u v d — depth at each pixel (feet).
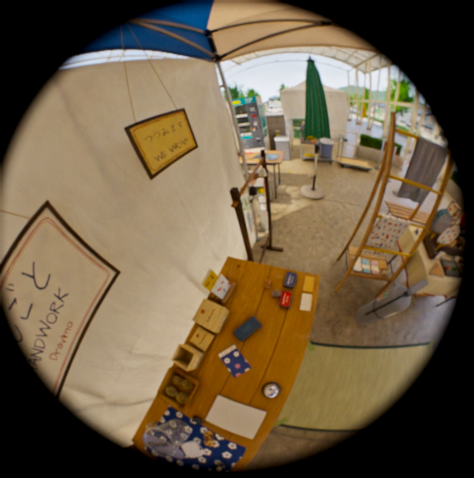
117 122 0.991
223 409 1.110
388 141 1.288
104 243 1.167
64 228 0.662
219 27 0.999
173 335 2.356
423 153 0.798
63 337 0.531
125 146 1.198
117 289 1.369
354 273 3.207
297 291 2.233
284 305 2.094
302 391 2.132
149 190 1.653
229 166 3.449
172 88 1.376
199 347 1.910
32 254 0.408
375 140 7.442
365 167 7.644
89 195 1.004
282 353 1.615
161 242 1.945
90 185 0.979
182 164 2.155
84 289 0.830
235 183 3.813
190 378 1.462
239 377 1.494
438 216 1.058
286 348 1.652
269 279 2.540
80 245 0.807
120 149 1.150
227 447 0.586
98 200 1.108
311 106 3.948
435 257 1.183
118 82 0.707
